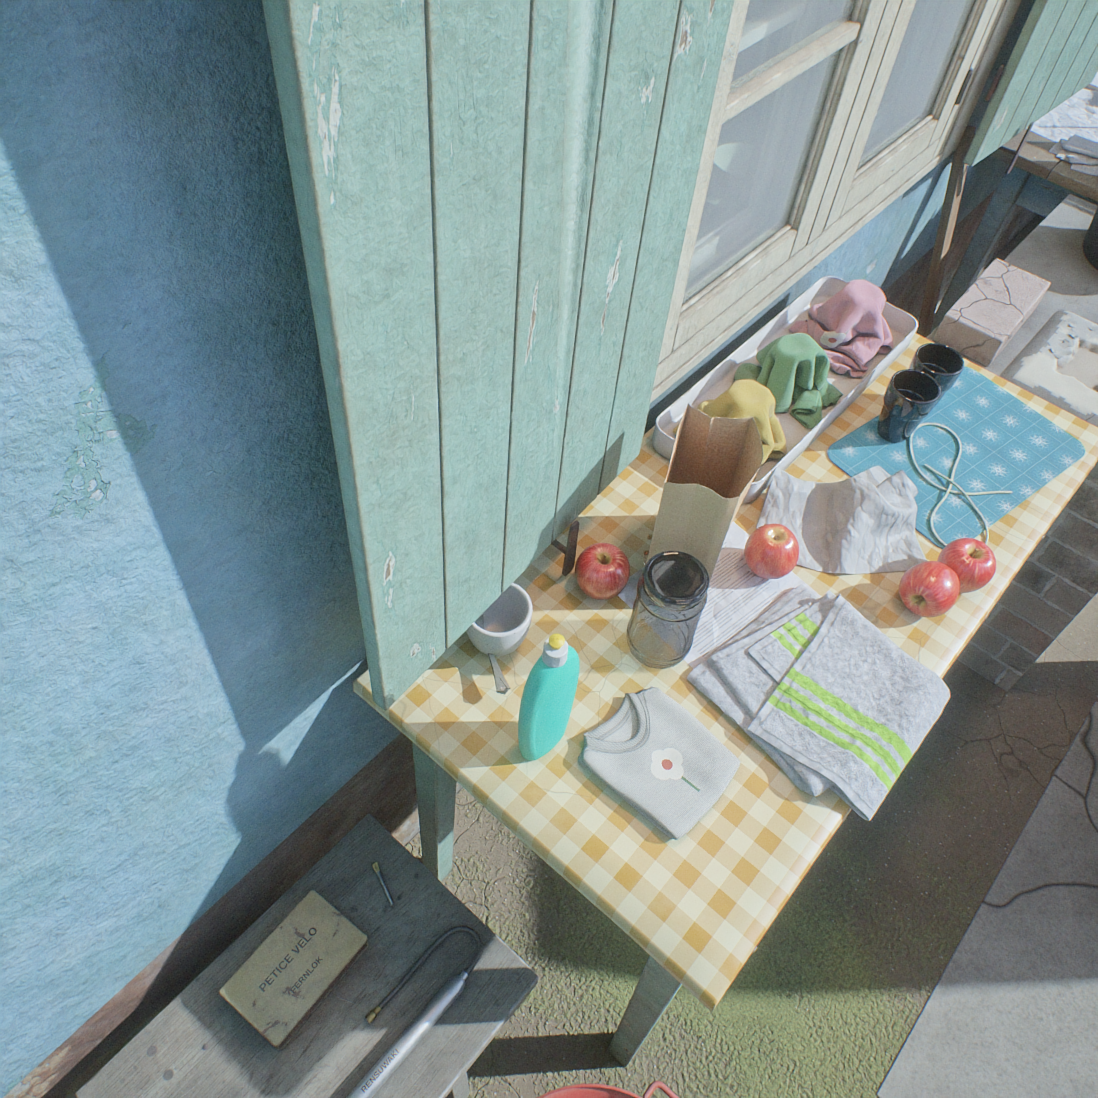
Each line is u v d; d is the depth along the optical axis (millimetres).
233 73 660
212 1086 1280
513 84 716
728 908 1120
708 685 1287
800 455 1583
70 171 612
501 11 664
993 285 1883
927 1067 1723
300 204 623
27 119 575
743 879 1142
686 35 893
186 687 1019
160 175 661
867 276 2184
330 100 579
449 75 654
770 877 1146
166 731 1036
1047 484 1582
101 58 588
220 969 1366
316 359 885
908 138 1804
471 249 782
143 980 1335
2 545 733
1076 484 1587
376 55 590
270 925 1406
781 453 1560
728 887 1135
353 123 603
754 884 1139
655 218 1044
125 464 781
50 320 659
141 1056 1296
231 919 1448
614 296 1061
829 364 1705
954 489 1556
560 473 1208
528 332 937
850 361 1703
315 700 1260
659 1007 1368
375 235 675
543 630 1335
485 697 1264
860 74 1433
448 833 1695
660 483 1522
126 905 1182
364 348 732
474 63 668
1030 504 1552
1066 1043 1765
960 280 2602
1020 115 2031
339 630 1205
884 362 1680
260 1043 1314
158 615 918
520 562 1253
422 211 704
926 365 1643
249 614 1033
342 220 640
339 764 1434
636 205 989
